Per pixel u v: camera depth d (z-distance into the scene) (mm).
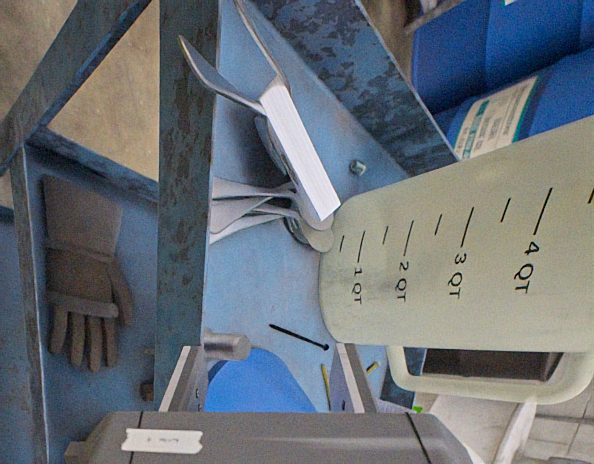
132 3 245
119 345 628
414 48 1719
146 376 681
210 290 310
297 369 426
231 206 285
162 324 278
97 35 277
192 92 222
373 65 313
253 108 235
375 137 403
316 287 409
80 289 537
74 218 506
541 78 1414
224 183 277
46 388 564
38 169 487
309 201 288
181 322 261
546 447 1809
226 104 276
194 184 231
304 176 269
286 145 260
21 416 866
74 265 522
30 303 490
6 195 846
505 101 1469
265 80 294
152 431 98
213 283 311
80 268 528
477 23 1575
